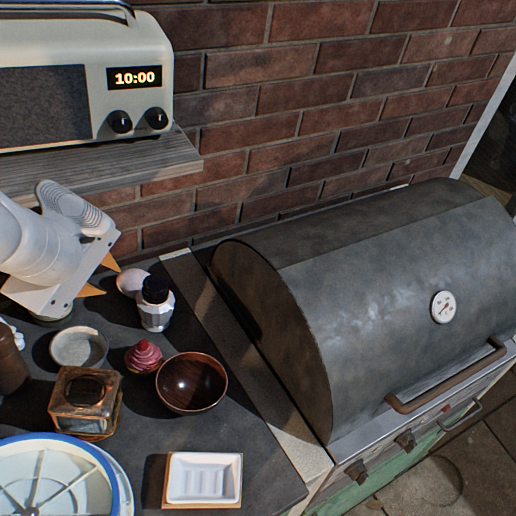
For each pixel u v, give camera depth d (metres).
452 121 1.555
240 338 1.183
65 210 0.646
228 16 0.896
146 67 0.713
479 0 1.229
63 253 0.624
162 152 0.819
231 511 1.000
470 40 1.320
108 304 1.119
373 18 1.088
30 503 0.882
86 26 0.676
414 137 1.509
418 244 1.150
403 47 1.205
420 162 1.622
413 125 1.455
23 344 1.010
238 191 1.242
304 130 1.217
